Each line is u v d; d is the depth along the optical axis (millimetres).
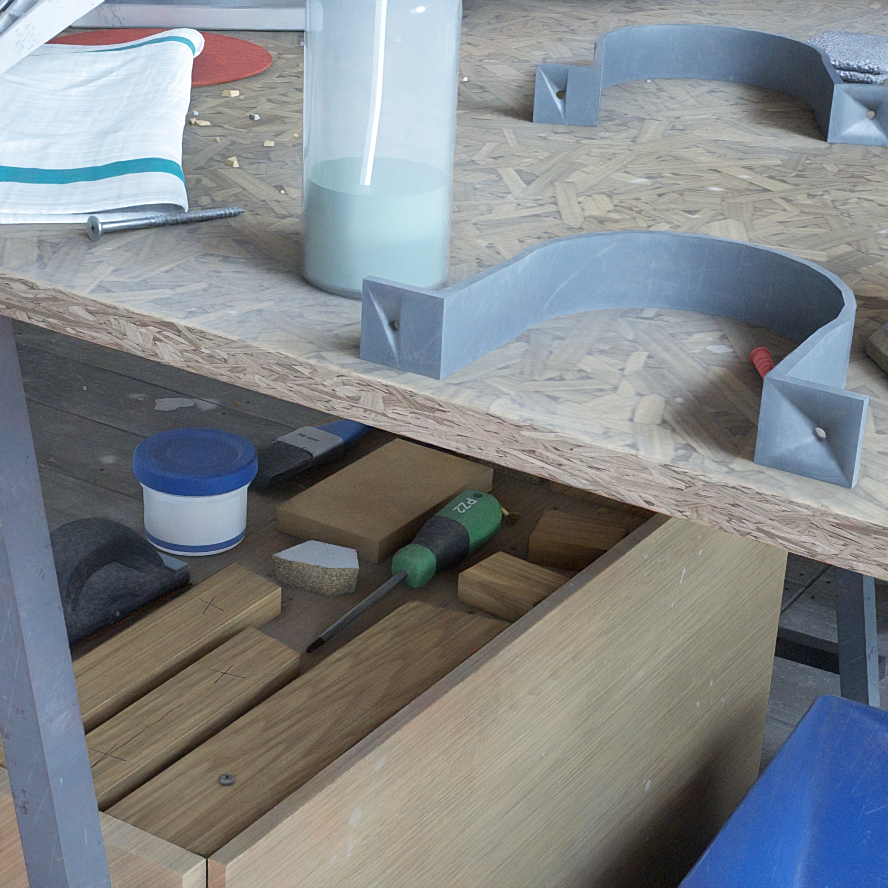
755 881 1496
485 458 642
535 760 1253
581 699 1291
